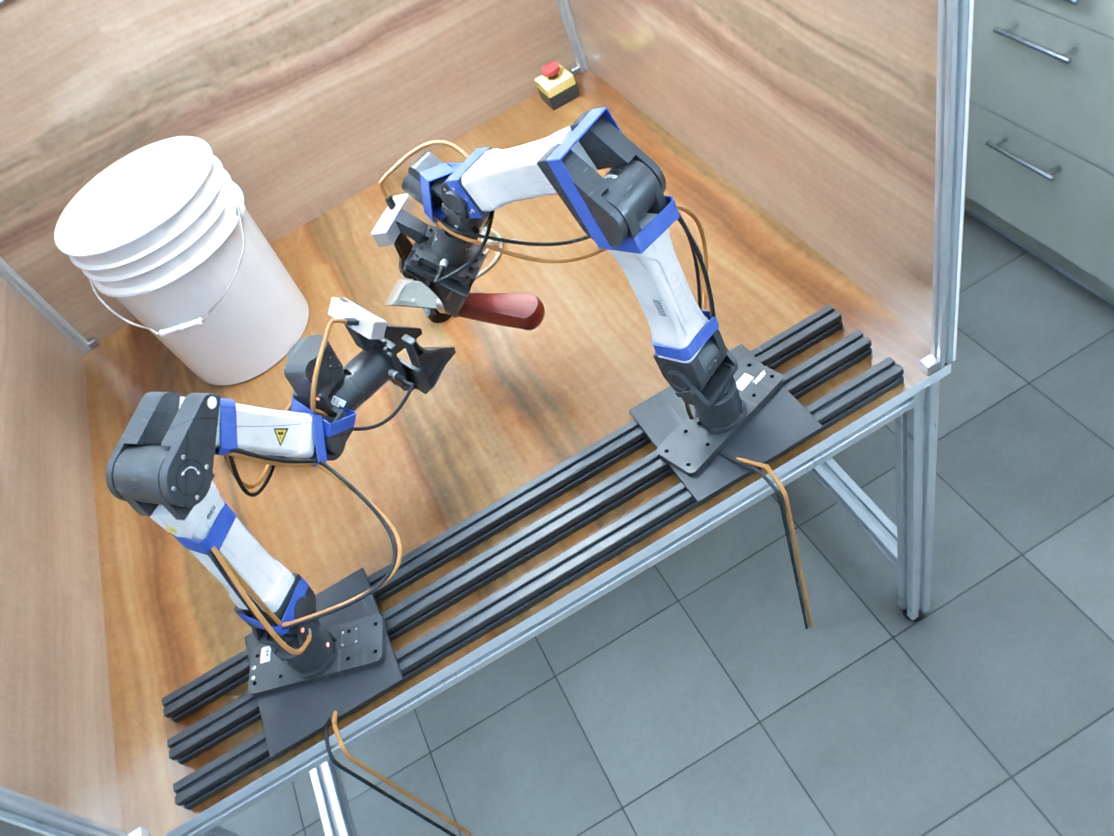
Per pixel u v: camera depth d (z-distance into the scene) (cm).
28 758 105.5
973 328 220.0
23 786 102.1
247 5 161.1
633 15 156.0
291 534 137.6
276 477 146.6
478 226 119.0
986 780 158.3
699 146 161.3
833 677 178.3
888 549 168.2
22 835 215.0
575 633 202.6
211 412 92.8
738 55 127.9
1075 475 188.2
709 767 175.1
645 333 140.5
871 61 99.1
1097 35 165.8
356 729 115.2
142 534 148.3
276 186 185.5
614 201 92.7
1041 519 184.7
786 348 126.0
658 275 100.3
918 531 151.8
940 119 90.4
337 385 117.4
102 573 145.6
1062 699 162.4
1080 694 162.0
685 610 197.6
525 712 194.5
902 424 131.7
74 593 135.0
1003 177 213.0
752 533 204.2
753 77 127.4
